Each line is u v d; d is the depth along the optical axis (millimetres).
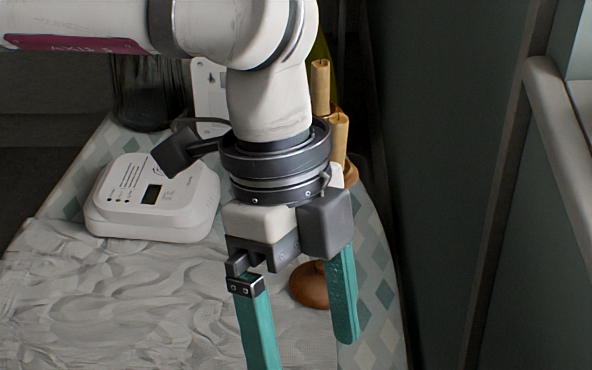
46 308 778
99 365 737
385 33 2079
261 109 506
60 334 760
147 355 743
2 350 749
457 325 1203
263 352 550
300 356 741
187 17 489
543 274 786
